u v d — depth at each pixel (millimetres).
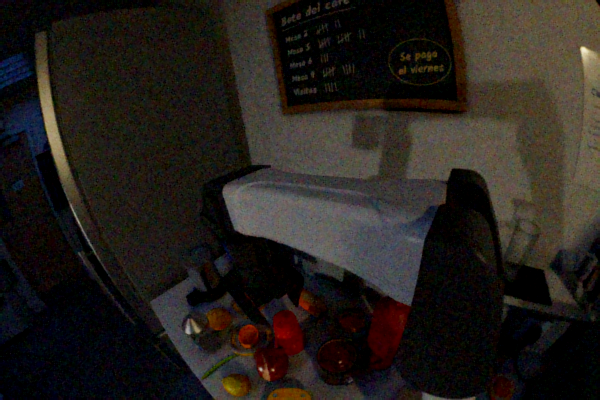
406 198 97
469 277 52
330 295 571
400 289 92
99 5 728
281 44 548
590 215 135
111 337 1276
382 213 94
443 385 71
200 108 677
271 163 829
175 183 670
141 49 469
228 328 512
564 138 166
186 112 643
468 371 57
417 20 293
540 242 264
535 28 118
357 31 395
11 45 413
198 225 764
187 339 481
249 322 526
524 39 153
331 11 404
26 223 1299
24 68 771
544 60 139
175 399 871
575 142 144
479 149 336
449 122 365
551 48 112
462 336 58
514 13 137
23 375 573
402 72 380
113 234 534
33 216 1369
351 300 539
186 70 600
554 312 156
